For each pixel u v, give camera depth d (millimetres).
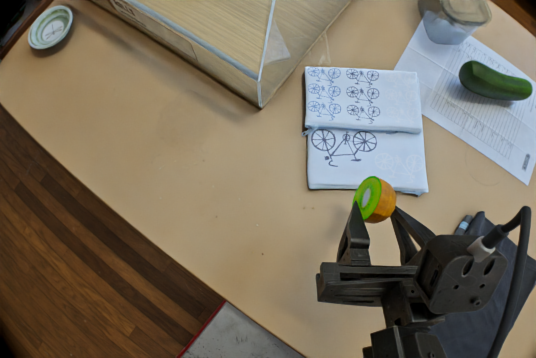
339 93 416
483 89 403
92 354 1009
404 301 212
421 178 396
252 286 376
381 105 414
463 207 404
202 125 416
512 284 115
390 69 442
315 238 390
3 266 1055
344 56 444
